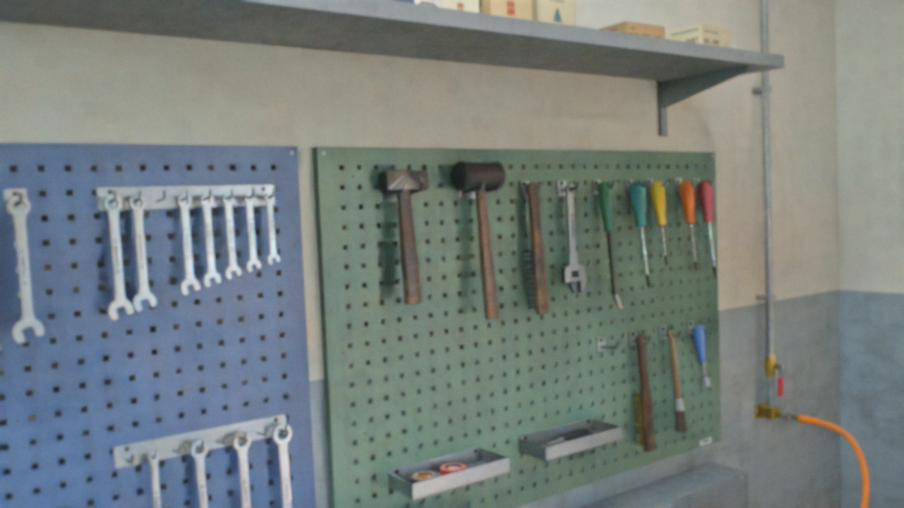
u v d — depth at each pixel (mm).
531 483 1840
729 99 2273
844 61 2575
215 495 1407
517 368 1807
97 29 1277
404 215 1566
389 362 1609
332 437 1539
